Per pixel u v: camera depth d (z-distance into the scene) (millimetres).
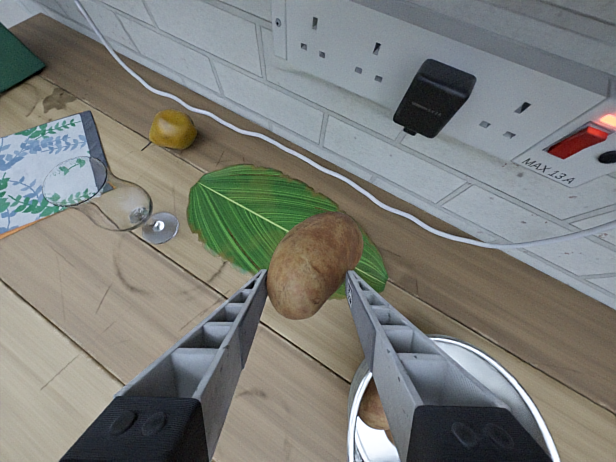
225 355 67
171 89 440
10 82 411
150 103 424
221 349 67
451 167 273
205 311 292
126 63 462
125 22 384
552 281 326
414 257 331
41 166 359
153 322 285
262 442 245
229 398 70
